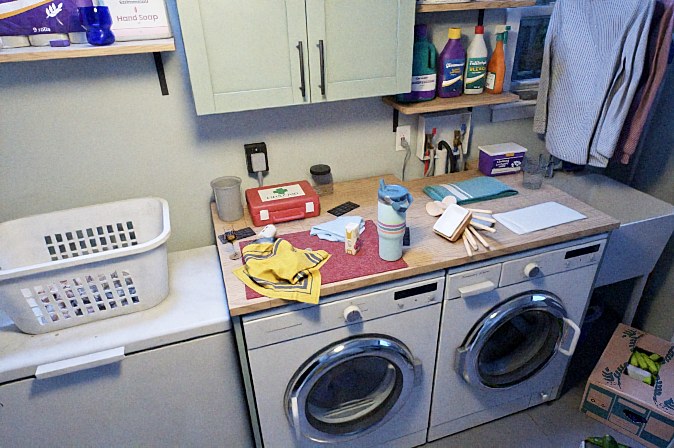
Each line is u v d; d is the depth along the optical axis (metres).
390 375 1.705
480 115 2.113
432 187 1.892
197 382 1.526
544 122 2.061
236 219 1.729
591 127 1.816
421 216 1.713
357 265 1.424
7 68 1.454
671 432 1.799
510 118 2.161
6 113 1.510
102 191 1.727
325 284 1.346
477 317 1.643
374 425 1.675
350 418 1.705
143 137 1.684
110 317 1.453
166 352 1.428
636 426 1.891
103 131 1.631
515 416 2.048
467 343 1.668
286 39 1.388
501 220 1.657
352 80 1.515
